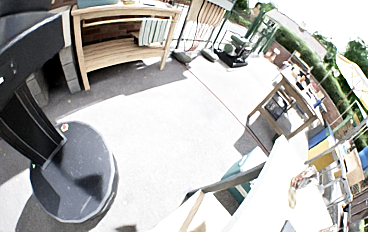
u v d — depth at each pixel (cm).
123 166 79.2
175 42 229.8
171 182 83.8
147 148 93.2
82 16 51.9
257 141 135.3
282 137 28.4
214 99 154.5
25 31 5.2
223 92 171.3
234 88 189.9
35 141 30.2
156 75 147.1
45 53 11.7
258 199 16.2
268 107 195.8
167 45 130.2
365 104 104.0
